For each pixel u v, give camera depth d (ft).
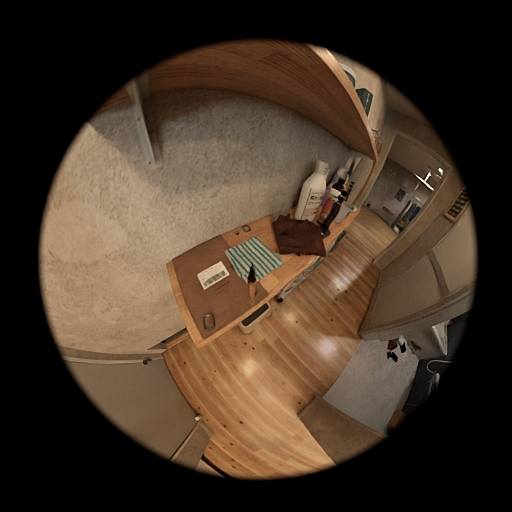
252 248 1.111
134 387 0.729
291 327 3.270
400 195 6.556
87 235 0.277
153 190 0.516
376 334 2.286
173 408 1.030
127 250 0.593
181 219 0.810
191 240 1.016
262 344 2.936
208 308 0.756
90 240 0.308
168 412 0.833
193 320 0.701
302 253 1.139
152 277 0.920
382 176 7.345
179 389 1.744
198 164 0.602
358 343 2.758
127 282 0.713
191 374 2.138
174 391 1.537
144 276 0.840
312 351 2.783
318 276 4.455
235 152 0.686
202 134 0.457
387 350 2.302
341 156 1.496
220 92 0.269
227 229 1.239
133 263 0.687
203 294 0.814
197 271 0.927
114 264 0.542
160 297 1.157
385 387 1.329
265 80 0.182
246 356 2.694
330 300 3.834
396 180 6.444
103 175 0.212
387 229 8.496
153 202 0.566
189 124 0.361
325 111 0.395
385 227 8.680
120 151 0.212
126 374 0.798
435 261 1.080
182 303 0.763
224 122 0.460
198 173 0.650
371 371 1.979
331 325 3.267
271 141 0.753
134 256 0.666
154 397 0.922
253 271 0.392
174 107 0.227
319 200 1.229
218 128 0.477
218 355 2.631
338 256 5.212
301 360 2.631
